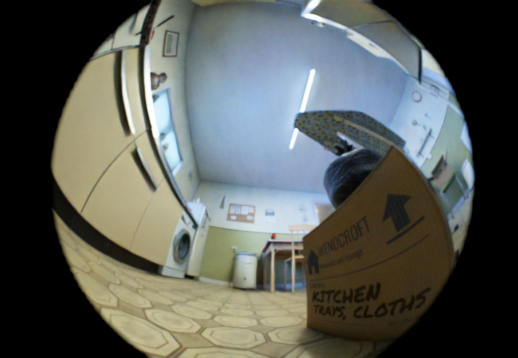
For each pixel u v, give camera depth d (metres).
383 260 0.106
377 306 0.067
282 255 2.122
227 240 2.289
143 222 0.648
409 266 0.058
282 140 2.391
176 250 1.075
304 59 1.291
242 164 2.846
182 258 1.203
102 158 0.284
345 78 1.390
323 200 3.326
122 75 0.202
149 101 0.509
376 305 0.070
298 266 2.077
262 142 2.438
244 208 2.845
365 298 0.098
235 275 1.582
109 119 0.268
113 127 0.315
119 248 0.401
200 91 1.682
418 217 0.072
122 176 0.454
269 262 2.097
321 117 0.620
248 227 2.552
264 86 1.676
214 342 0.089
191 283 1.029
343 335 0.073
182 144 2.035
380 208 0.143
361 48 0.859
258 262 2.075
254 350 0.080
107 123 0.264
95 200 0.244
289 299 0.679
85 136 0.138
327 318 0.140
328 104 1.796
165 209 0.958
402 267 0.069
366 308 0.082
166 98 1.291
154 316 0.095
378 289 0.086
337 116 0.582
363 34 0.194
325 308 0.164
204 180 3.240
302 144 2.429
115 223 0.377
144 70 0.333
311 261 0.289
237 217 2.665
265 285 1.693
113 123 0.307
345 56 1.091
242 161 2.785
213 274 1.780
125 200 0.483
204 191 3.000
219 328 0.163
